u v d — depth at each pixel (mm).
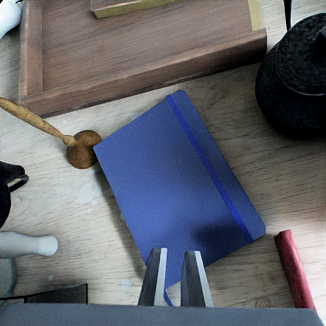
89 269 281
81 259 285
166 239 247
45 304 54
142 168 263
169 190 253
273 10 275
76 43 319
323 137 245
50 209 303
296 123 212
